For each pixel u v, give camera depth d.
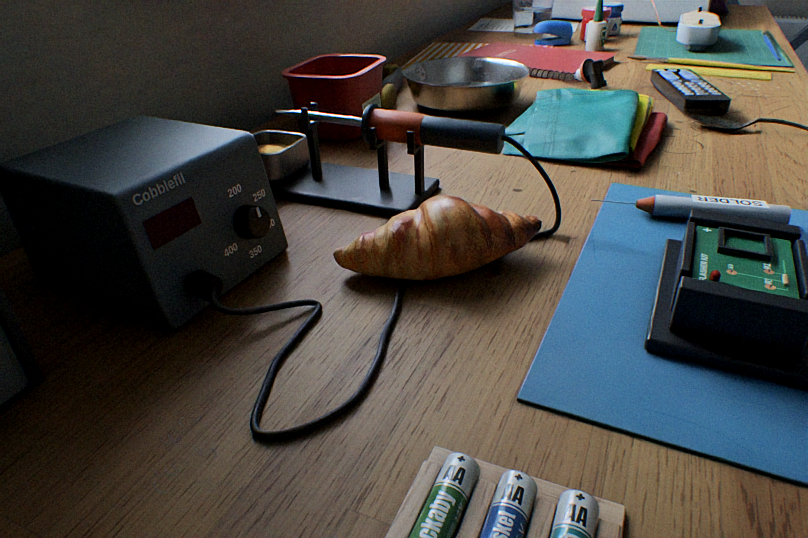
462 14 1.262
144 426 0.271
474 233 0.351
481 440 0.257
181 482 0.243
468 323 0.330
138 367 0.307
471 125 0.416
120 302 0.342
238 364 0.306
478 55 0.892
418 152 0.445
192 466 0.250
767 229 0.336
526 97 0.724
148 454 0.256
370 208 0.452
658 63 0.859
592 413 0.265
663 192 0.467
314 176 0.499
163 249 0.320
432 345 0.314
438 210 0.357
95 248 0.325
